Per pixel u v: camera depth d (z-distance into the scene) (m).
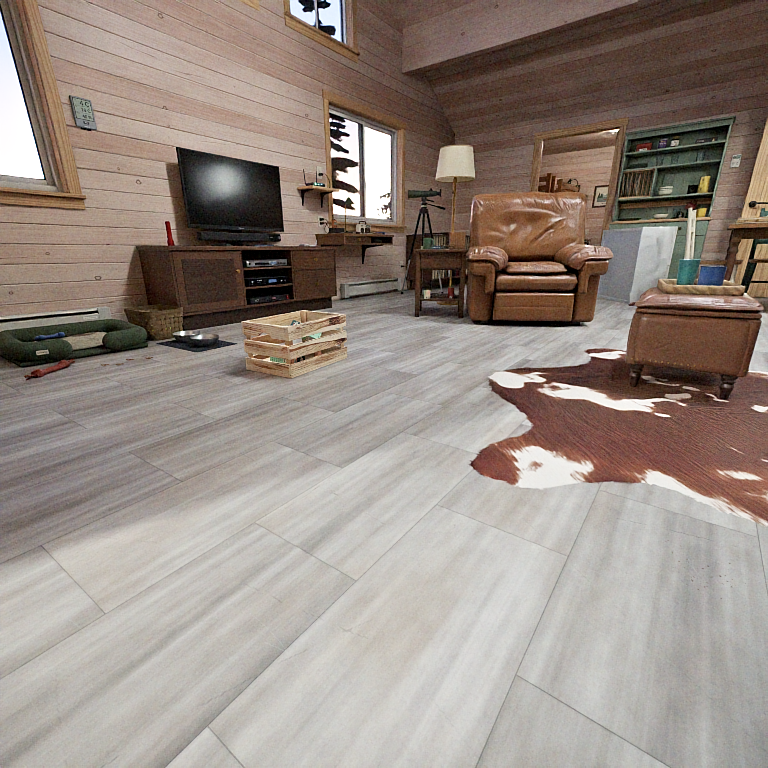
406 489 1.101
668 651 0.669
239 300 3.480
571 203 3.540
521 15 4.426
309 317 2.466
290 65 4.011
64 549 0.899
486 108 5.922
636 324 1.784
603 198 8.601
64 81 2.733
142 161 3.148
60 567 0.849
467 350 2.573
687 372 2.084
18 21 2.581
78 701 0.603
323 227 4.691
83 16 2.759
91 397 1.797
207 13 3.348
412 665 0.643
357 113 4.841
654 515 0.996
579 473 1.168
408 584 0.794
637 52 4.672
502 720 0.572
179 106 3.289
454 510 1.013
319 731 0.560
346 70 4.573
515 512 1.005
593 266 3.085
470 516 0.991
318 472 1.187
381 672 0.633
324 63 4.324
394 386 1.915
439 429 1.461
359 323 3.508
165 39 3.143
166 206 3.331
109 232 3.055
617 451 1.294
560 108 5.588
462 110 6.075
